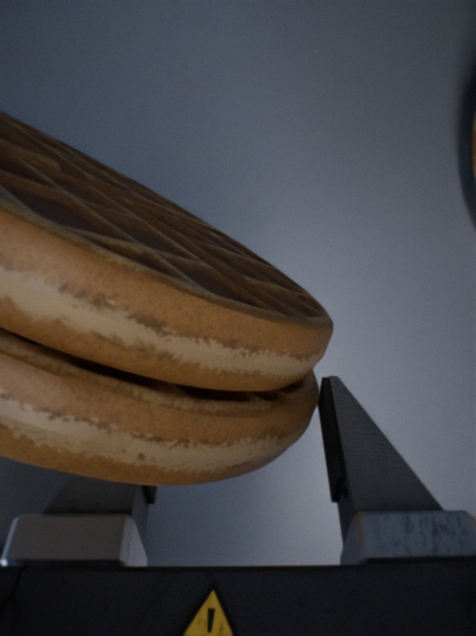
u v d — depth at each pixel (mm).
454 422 320
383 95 304
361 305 314
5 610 81
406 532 107
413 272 313
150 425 90
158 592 85
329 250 312
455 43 302
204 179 308
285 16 300
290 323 113
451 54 302
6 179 97
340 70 303
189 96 304
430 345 316
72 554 104
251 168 308
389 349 316
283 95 304
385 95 304
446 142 306
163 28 301
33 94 304
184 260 113
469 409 319
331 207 309
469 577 86
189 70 303
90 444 86
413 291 314
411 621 81
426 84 304
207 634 80
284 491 324
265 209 309
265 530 326
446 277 313
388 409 319
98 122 305
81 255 79
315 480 323
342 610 82
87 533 107
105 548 105
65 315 81
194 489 323
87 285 80
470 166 308
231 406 105
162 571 87
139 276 84
